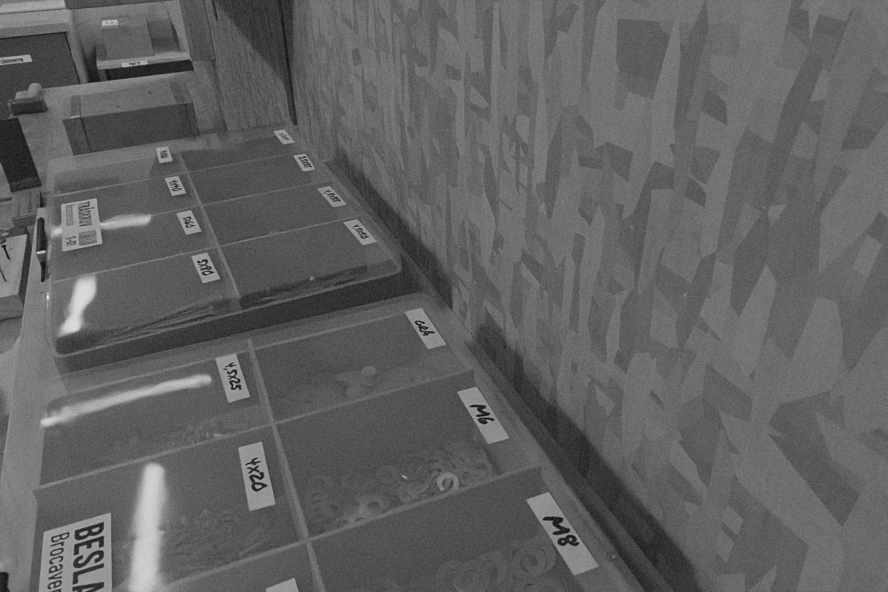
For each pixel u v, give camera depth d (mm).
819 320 215
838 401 216
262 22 1001
